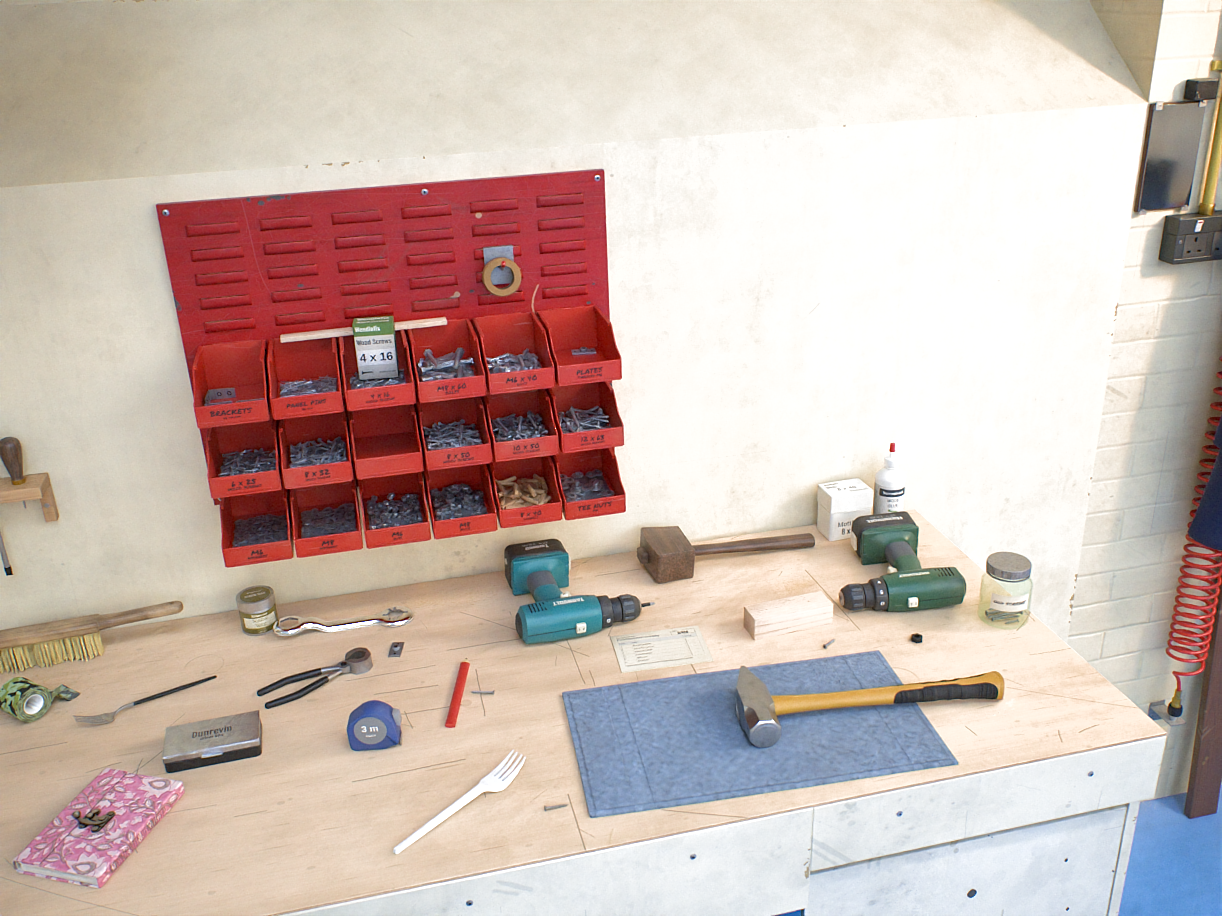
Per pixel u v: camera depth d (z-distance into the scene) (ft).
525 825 4.747
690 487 6.866
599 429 5.897
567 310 6.159
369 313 5.920
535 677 5.731
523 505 6.136
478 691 5.617
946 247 6.649
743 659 5.809
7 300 5.547
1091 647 8.166
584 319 6.203
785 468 6.973
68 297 5.608
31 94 5.643
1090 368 7.223
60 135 5.540
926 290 6.727
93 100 5.672
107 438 5.921
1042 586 7.833
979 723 5.258
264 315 5.818
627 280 6.262
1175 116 6.637
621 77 6.189
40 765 5.233
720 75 6.287
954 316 6.841
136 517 6.122
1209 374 7.467
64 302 5.613
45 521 6.013
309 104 5.828
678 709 5.419
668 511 6.894
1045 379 7.174
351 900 4.418
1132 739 5.113
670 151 6.040
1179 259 6.902
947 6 6.804
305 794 4.978
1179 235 6.842
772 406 6.784
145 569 6.248
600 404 6.399
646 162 6.032
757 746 5.115
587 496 6.253
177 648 6.106
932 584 6.088
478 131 5.875
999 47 6.679
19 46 5.786
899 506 6.956
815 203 6.349
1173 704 8.318
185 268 5.638
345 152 5.701
